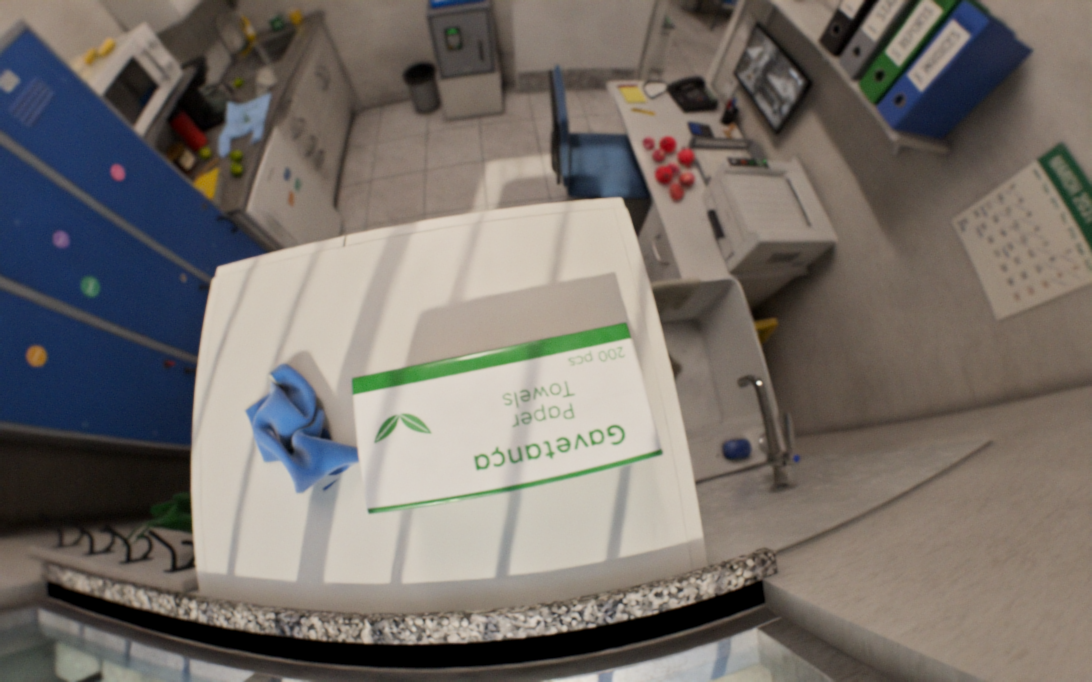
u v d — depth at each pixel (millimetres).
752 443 939
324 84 1883
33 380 395
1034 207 407
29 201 377
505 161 2319
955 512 234
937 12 355
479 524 327
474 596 304
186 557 479
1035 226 414
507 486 248
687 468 346
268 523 315
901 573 191
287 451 319
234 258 1179
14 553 265
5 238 332
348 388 366
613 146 1774
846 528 324
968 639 97
